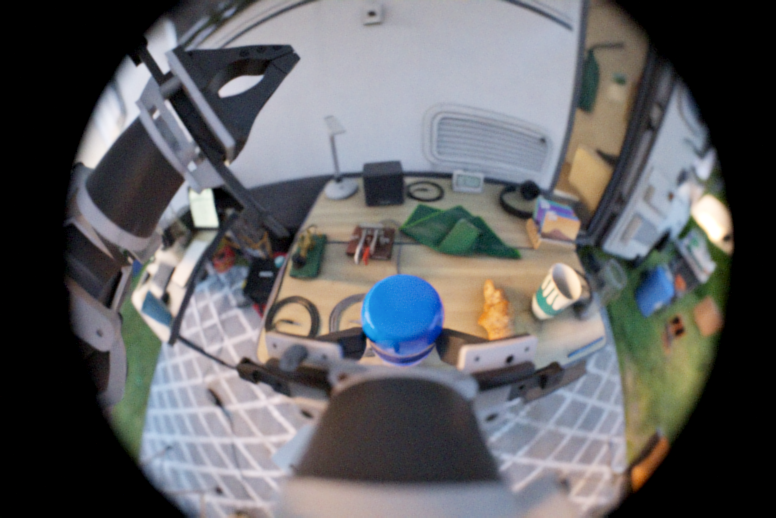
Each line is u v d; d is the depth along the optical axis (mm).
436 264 413
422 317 132
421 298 141
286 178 710
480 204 550
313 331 319
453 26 253
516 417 613
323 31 265
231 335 914
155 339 643
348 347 127
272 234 1036
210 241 496
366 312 137
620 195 513
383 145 617
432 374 56
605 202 637
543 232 410
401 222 499
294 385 69
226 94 350
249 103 60
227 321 975
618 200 538
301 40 276
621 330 725
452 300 358
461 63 362
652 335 500
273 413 641
